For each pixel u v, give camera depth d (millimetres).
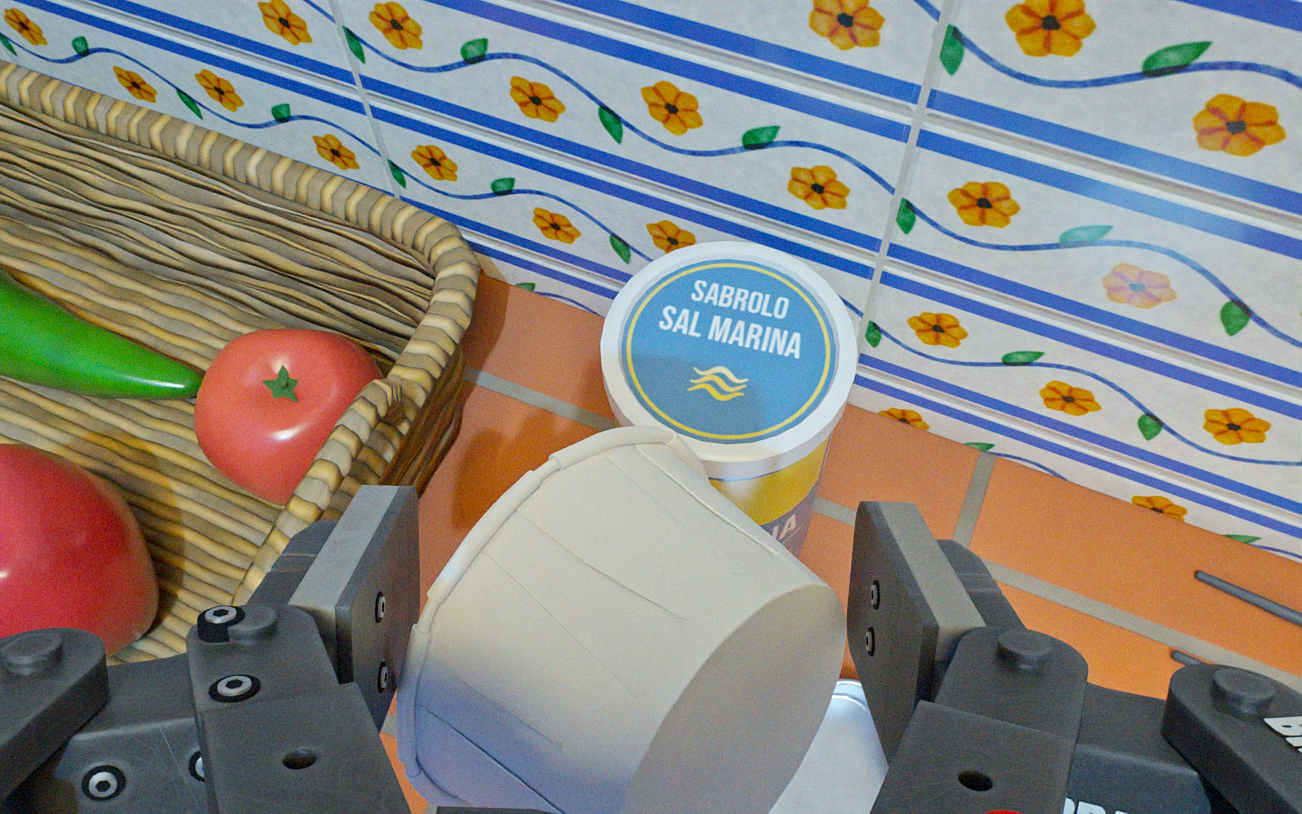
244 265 476
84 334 472
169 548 447
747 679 143
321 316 482
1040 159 318
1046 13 279
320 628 120
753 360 336
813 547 443
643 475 154
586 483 149
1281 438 375
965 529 444
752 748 152
